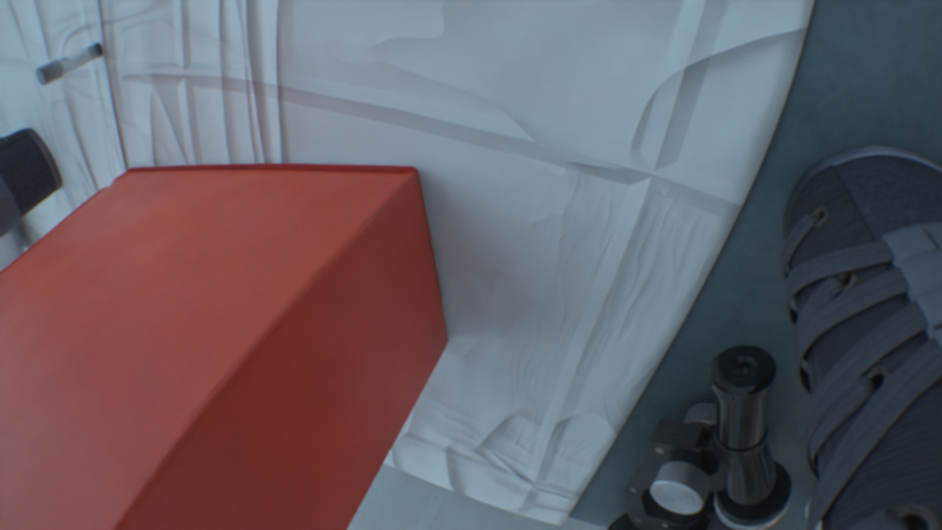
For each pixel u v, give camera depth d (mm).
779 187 164
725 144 162
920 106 120
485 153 201
